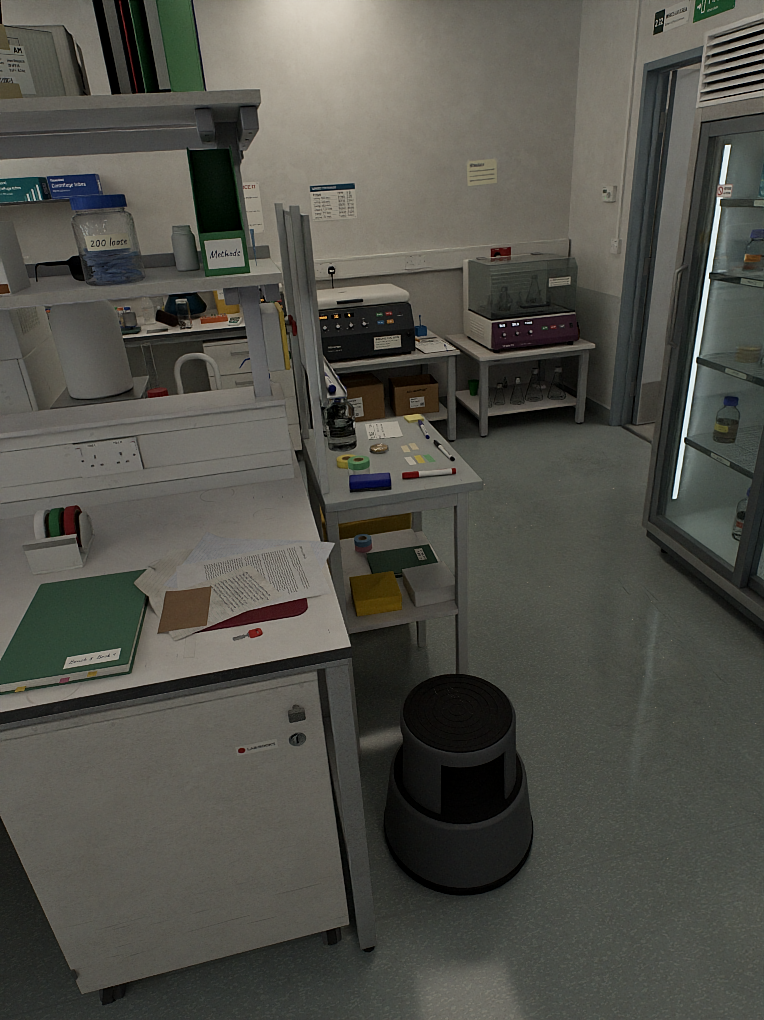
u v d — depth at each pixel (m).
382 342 4.036
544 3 4.103
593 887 1.626
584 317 4.691
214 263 1.244
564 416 4.773
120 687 1.040
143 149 1.407
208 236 1.223
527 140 4.417
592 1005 1.397
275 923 1.433
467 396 4.845
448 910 1.596
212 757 1.200
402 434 2.008
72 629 1.151
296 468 1.813
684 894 1.598
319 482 1.718
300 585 1.269
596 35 4.051
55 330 1.702
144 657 1.104
